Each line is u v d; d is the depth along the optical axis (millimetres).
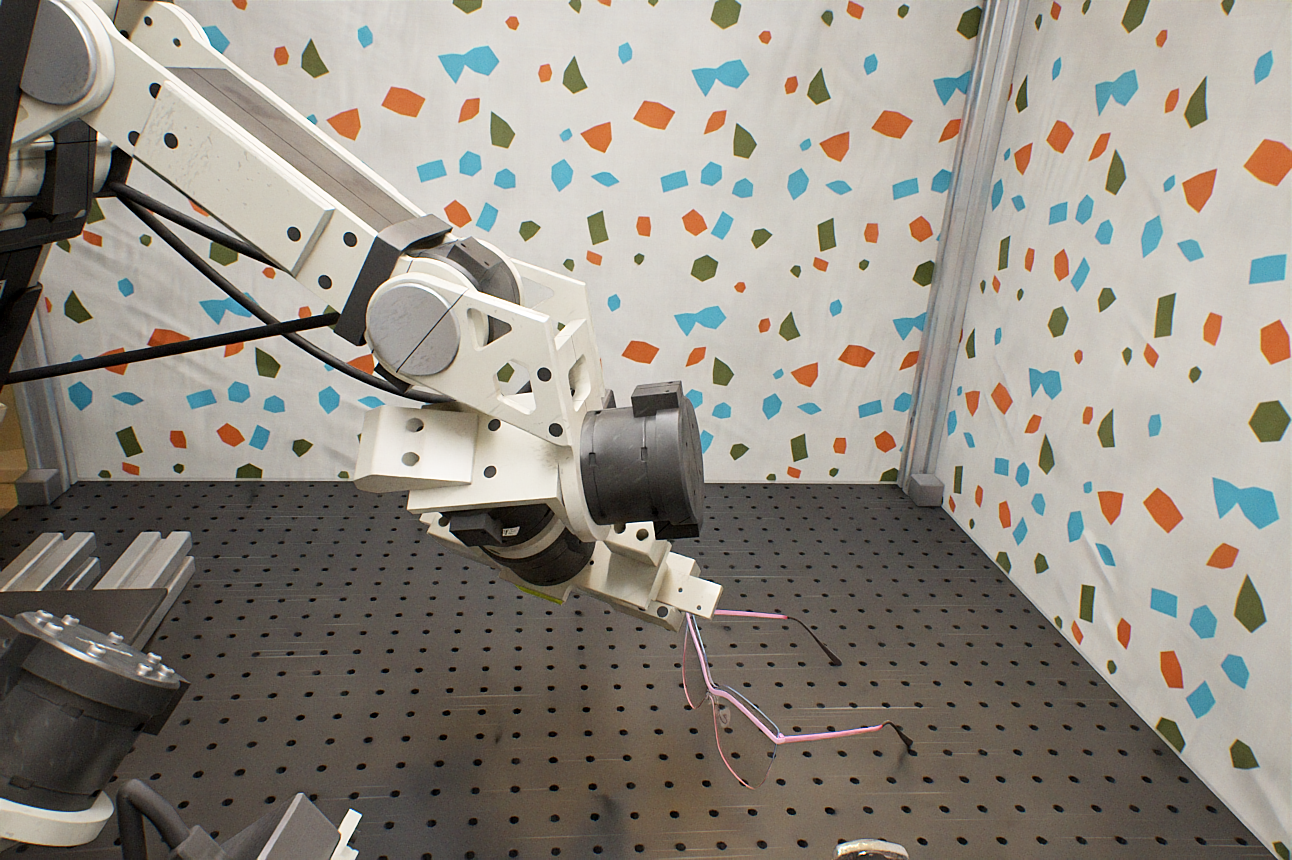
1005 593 860
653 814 585
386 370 434
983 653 769
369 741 640
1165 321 681
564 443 414
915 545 939
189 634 741
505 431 443
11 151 419
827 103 918
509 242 937
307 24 851
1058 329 811
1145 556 699
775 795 606
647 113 905
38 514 915
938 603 837
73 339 934
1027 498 856
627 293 967
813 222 959
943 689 720
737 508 997
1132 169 721
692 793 603
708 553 901
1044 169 839
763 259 968
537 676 708
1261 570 595
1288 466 576
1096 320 759
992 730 679
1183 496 661
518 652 736
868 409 1041
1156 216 693
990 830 590
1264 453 593
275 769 608
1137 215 714
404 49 865
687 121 911
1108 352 743
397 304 403
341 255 410
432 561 862
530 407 446
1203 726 644
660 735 653
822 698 701
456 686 693
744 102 910
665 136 914
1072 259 793
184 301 930
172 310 932
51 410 930
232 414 976
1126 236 725
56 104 400
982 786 626
